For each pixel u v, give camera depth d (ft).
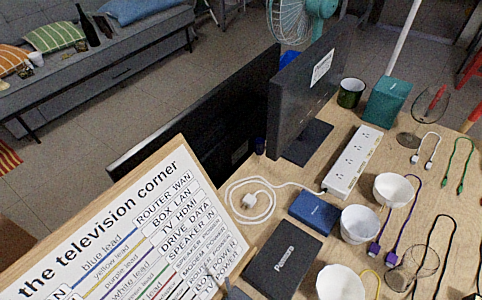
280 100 1.908
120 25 7.739
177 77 8.546
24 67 6.087
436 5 11.660
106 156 6.417
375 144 2.747
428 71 8.389
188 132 2.574
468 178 2.577
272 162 2.773
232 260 1.984
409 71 8.418
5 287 1.137
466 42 9.147
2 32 6.806
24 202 5.629
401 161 2.735
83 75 6.822
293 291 1.860
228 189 2.562
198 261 1.783
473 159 2.727
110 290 1.418
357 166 2.568
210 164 2.920
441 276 1.996
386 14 11.200
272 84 1.860
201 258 1.798
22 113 6.140
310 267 2.076
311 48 2.125
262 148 2.549
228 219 1.941
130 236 1.476
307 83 2.168
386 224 2.292
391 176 2.416
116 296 1.440
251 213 2.395
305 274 1.944
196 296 1.784
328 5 3.687
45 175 6.087
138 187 1.494
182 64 9.050
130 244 1.478
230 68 8.809
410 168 2.674
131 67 8.002
